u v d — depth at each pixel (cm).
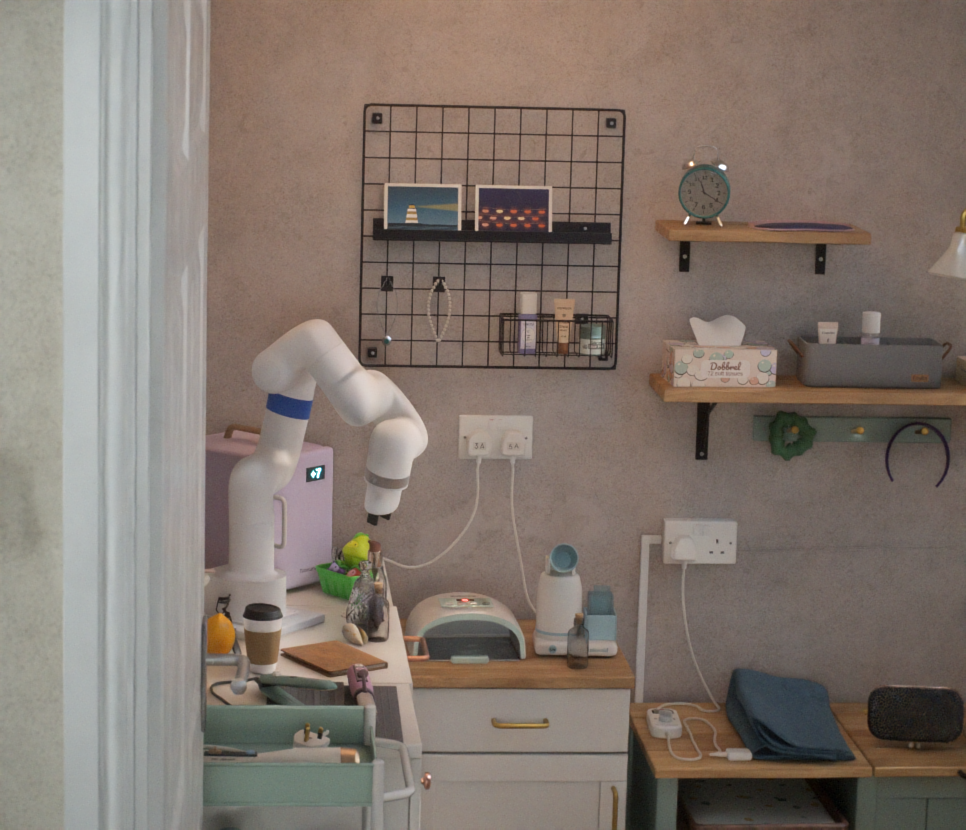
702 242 507.4
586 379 510.3
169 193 256.1
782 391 494.5
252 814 394.1
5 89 230.9
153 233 251.4
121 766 241.2
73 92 229.8
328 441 508.3
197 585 334.4
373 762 361.8
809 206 507.9
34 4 229.8
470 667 480.1
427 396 508.4
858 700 526.4
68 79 229.5
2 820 242.6
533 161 500.1
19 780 242.0
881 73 504.5
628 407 512.0
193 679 327.0
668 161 504.1
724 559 515.1
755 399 494.2
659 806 482.6
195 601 329.5
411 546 513.3
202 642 345.4
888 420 515.0
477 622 499.3
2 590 238.8
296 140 497.7
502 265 505.1
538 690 476.8
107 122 230.9
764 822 487.1
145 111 235.0
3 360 235.1
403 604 515.2
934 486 519.8
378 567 462.4
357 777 362.0
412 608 515.5
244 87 495.1
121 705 240.2
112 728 240.3
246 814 394.0
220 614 434.9
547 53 498.6
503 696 476.5
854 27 502.5
